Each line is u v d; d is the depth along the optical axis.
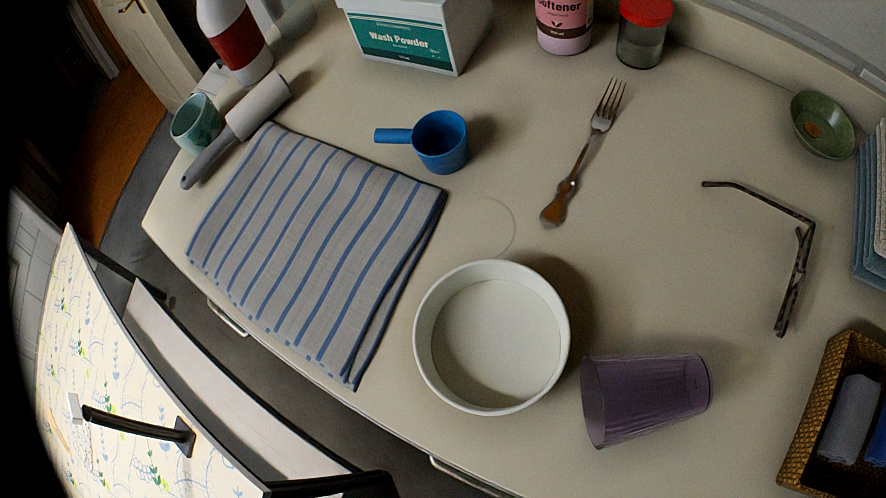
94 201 1.622
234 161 0.541
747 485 0.385
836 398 0.386
